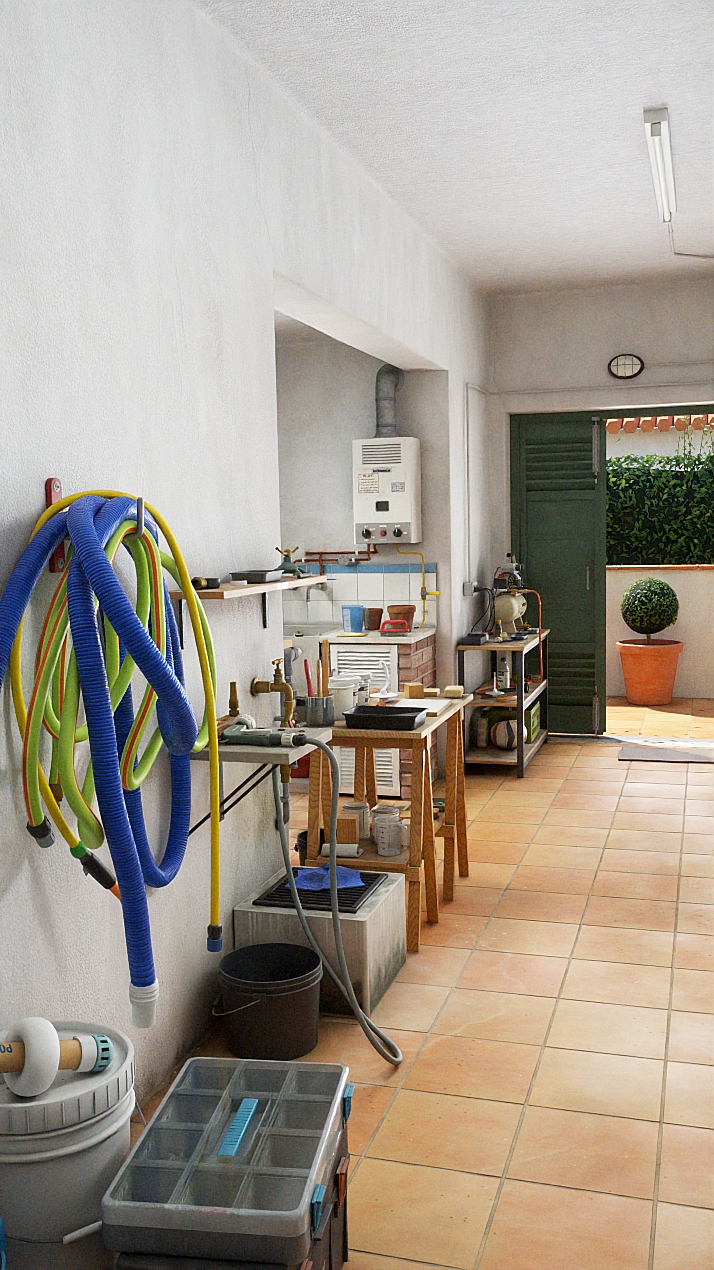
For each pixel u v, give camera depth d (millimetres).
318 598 6458
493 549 7308
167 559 2577
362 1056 3054
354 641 5827
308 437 6395
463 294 6467
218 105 3232
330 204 4187
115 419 2677
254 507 3504
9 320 2271
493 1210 2362
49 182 2401
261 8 3100
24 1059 1951
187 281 3043
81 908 2548
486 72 3577
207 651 2820
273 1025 3007
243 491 3422
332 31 3262
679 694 9004
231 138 3317
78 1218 1978
